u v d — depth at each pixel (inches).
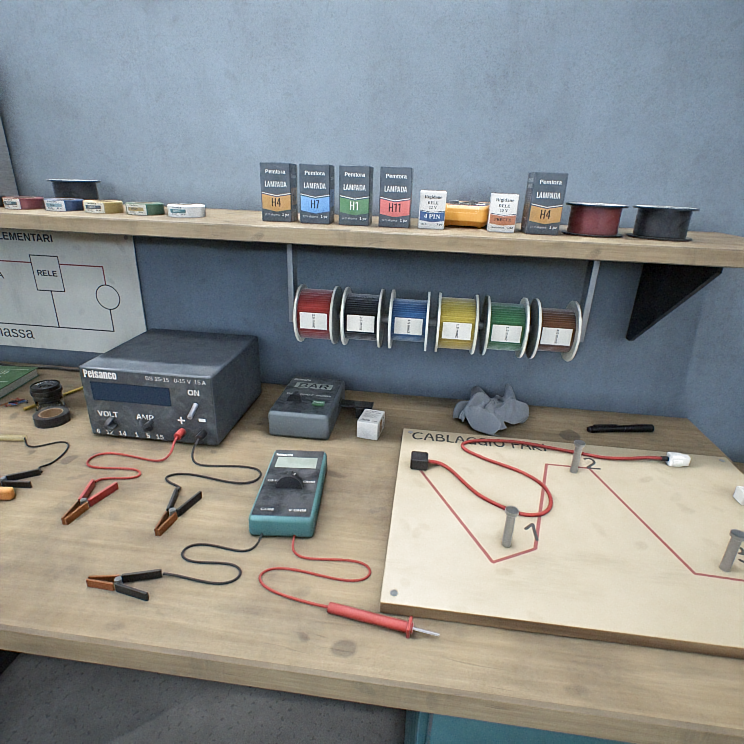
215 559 24.73
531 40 33.34
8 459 32.40
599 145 35.20
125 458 33.02
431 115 35.80
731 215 35.86
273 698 52.91
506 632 21.34
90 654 20.62
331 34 34.64
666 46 32.55
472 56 34.10
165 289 43.59
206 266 42.31
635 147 34.98
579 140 35.24
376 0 33.56
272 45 35.35
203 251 41.83
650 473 32.36
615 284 38.70
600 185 36.17
